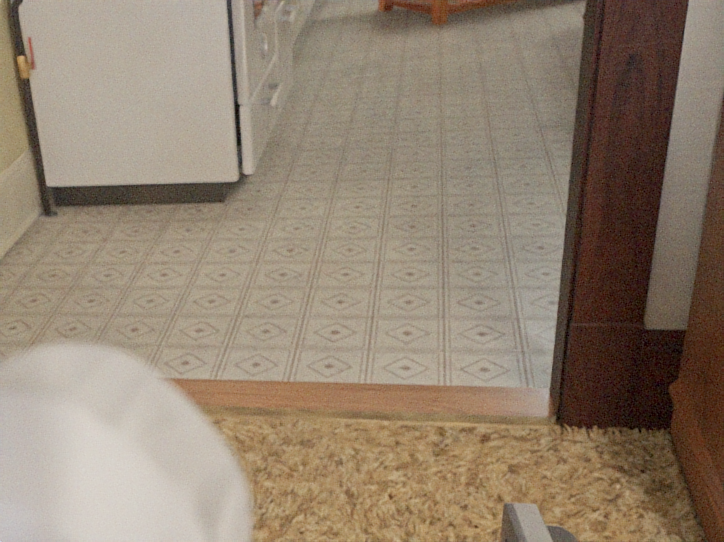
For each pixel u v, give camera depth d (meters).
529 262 2.425
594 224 1.629
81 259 2.774
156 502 0.061
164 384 0.074
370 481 1.765
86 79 2.923
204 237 2.807
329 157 3.277
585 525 1.591
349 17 5.156
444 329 2.187
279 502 1.745
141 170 3.017
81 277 2.667
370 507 1.691
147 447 0.063
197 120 2.899
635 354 1.711
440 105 3.632
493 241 2.555
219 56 2.794
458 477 1.741
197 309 2.417
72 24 2.854
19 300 2.585
